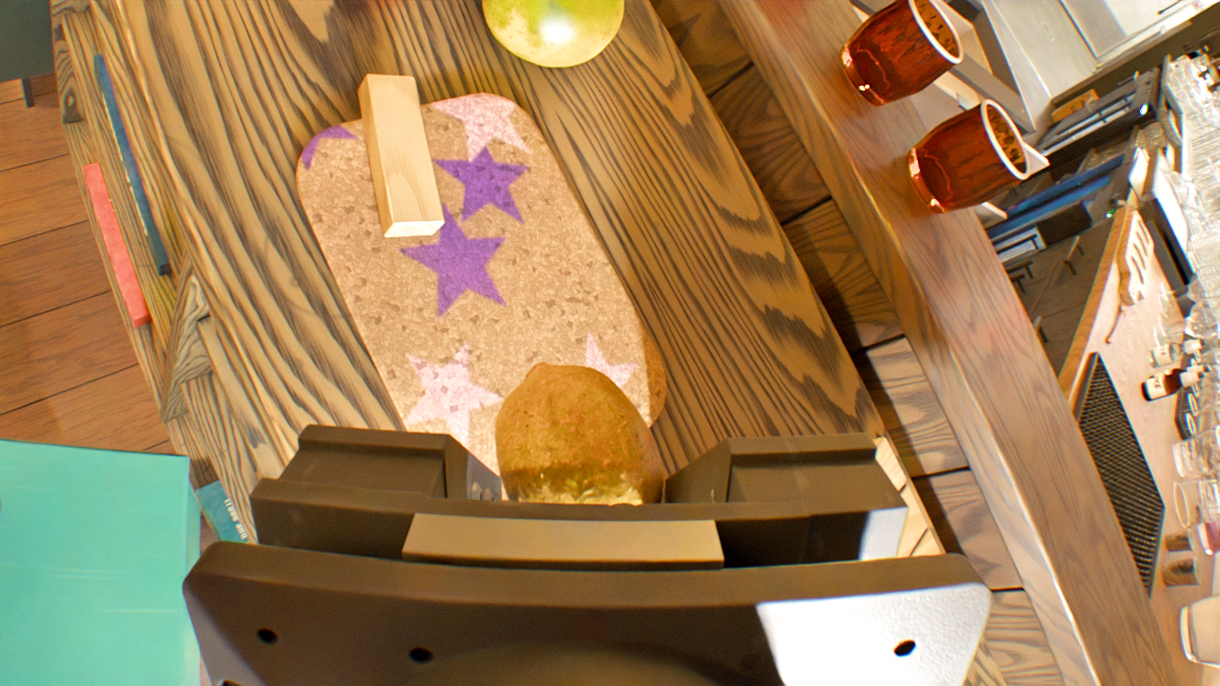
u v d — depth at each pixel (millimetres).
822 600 71
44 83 1147
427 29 368
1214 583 907
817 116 459
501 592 74
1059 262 1434
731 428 362
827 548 94
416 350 286
